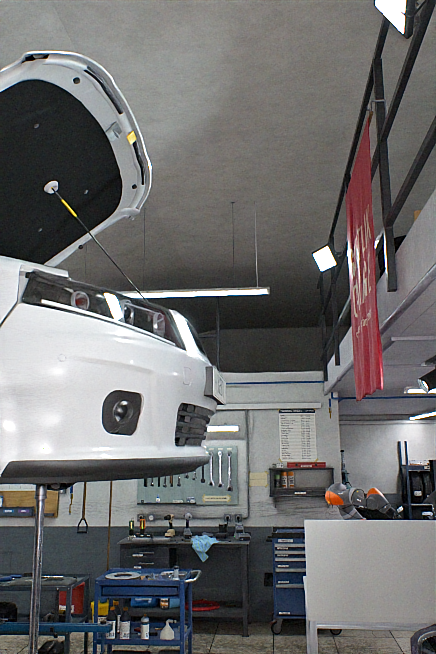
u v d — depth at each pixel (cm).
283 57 386.7
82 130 257.3
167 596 469.6
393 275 278.7
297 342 1239.2
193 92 423.5
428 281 217.2
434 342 376.9
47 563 701.7
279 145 498.5
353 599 410.2
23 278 184.0
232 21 353.8
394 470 1173.1
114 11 345.0
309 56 386.0
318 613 410.9
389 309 300.3
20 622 455.8
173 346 194.2
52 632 445.5
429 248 221.3
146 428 183.1
